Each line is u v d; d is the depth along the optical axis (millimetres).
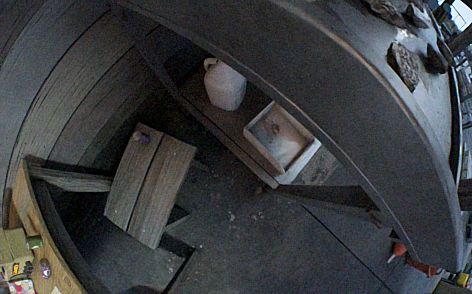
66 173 461
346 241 899
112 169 870
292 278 868
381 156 69
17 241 144
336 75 59
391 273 809
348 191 230
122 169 548
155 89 746
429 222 52
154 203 528
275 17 57
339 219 929
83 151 582
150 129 572
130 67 531
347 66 51
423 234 62
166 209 525
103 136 650
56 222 296
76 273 238
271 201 960
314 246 904
